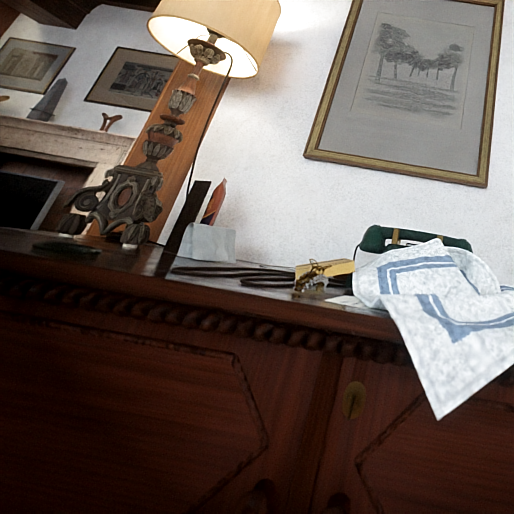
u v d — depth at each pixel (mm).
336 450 373
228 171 1007
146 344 401
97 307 378
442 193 1007
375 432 381
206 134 1049
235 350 405
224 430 374
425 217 979
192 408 380
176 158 1032
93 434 368
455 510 356
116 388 384
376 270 615
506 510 358
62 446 363
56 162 2228
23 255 390
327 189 998
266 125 1068
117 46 2642
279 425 380
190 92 869
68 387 383
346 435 379
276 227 952
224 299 381
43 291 387
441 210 988
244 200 977
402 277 596
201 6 828
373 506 357
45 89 2484
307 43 1193
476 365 347
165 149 811
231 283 439
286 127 1068
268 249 929
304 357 405
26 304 415
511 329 399
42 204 1933
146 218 715
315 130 1044
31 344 397
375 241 733
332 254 931
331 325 375
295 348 408
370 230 748
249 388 391
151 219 718
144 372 391
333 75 1120
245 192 986
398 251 670
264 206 973
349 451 373
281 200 981
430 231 964
